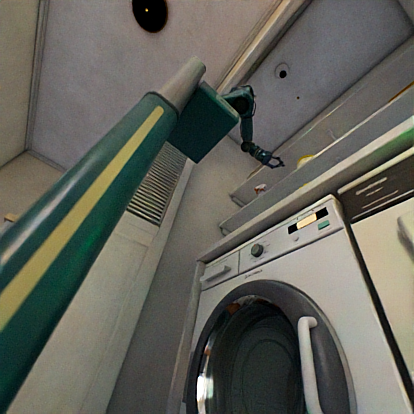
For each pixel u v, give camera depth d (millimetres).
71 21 1959
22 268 221
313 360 386
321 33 1743
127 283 859
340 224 535
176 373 708
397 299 374
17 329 198
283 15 1254
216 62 1996
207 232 1471
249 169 2343
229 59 1964
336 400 342
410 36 1671
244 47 1872
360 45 1755
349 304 430
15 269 218
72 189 295
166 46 1973
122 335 752
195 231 1410
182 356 746
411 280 372
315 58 1859
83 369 654
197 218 1483
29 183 2891
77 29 1994
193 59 892
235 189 1819
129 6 1821
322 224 572
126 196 352
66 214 274
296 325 446
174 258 1212
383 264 418
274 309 535
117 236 945
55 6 1902
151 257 967
